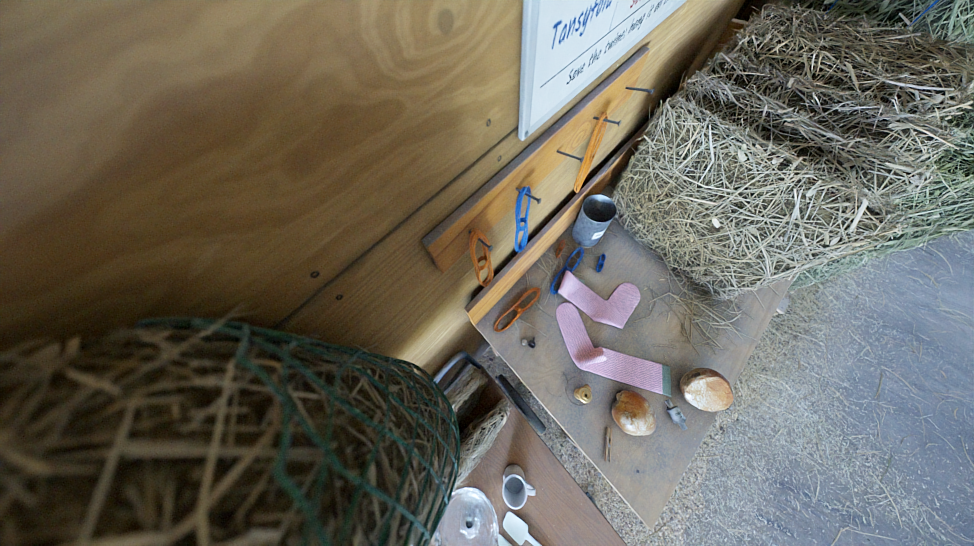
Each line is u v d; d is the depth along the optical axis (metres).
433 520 0.259
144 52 0.113
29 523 0.071
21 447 0.079
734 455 1.103
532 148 0.393
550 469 0.869
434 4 0.184
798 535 0.983
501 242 0.572
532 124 0.349
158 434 0.096
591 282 0.744
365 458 0.169
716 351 0.631
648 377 0.619
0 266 0.119
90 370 0.105
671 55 0.638
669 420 0.581
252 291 0.216
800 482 1.046
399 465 0.207
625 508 1.073
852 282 1.357
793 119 0.462
